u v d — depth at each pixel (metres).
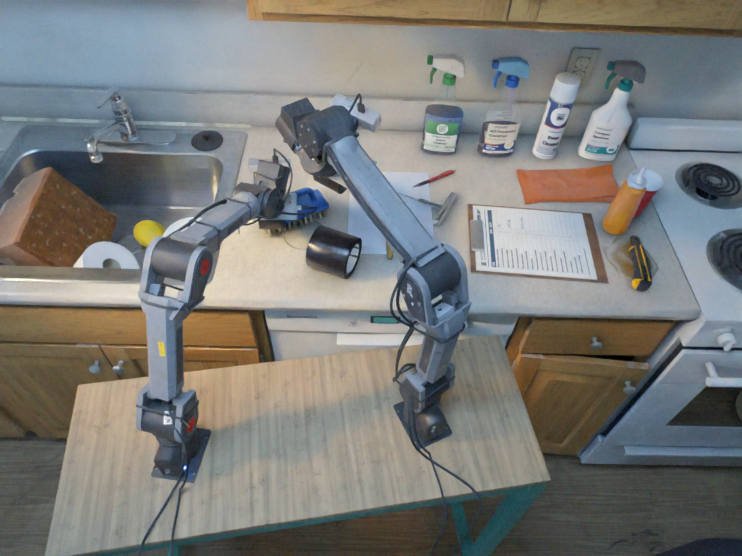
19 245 1.272
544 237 1.360
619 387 1.487
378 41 1.429
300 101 0.889
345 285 1.250
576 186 1.484
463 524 1.669
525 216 1.404
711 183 1.498
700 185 1.483
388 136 1.601
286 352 1.440
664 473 1.927
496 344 1.205
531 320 1.313
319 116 0.816
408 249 0.774
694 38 1.418
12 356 1.443
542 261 1.310
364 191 0.797
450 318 0.798
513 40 1.425
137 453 1.028
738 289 1.278
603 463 1.888
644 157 1.580
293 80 1.516
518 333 1.369
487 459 1.043
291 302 1.219
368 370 1.154
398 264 1.295
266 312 1.291
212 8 1.365
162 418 0.915
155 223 1.521
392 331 1.351
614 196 1.466
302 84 1.525
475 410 1.105
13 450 1.901
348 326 1.334
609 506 1.850
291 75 1.504
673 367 1.361
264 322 1.340
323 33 1.413
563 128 1.483
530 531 1.792
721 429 1.641
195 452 1.016
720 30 1.088
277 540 1.749
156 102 1.548
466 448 1.055
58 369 1.481
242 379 1.131
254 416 1.081
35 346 1.389
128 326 1.319
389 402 1.110
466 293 0.814
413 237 0.780
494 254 1.319
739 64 1.473
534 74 1.499
